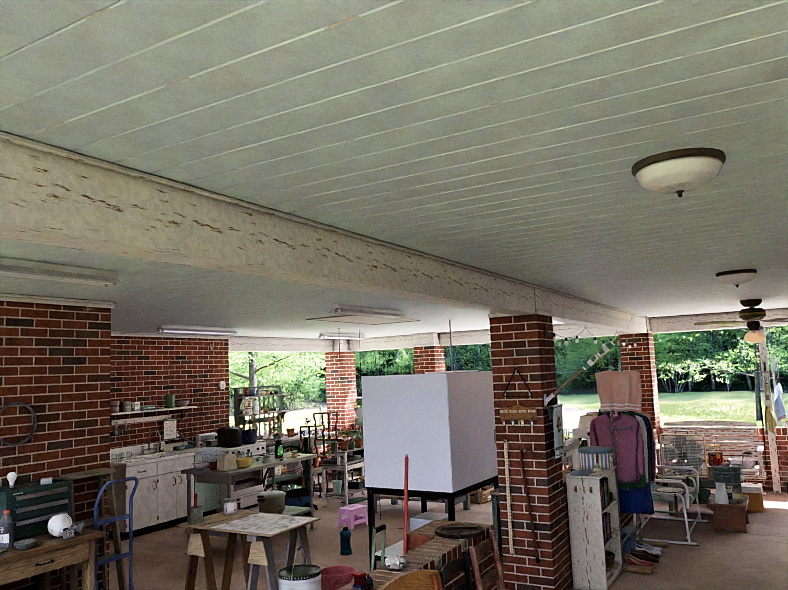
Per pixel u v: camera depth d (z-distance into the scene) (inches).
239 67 55.73
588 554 217.42
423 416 229.70
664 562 243.29
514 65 57.44
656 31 52.51
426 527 167.35
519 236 133.41
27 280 163.61
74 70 55.06
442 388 226.53
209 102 62.54
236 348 416.59
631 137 77.14
